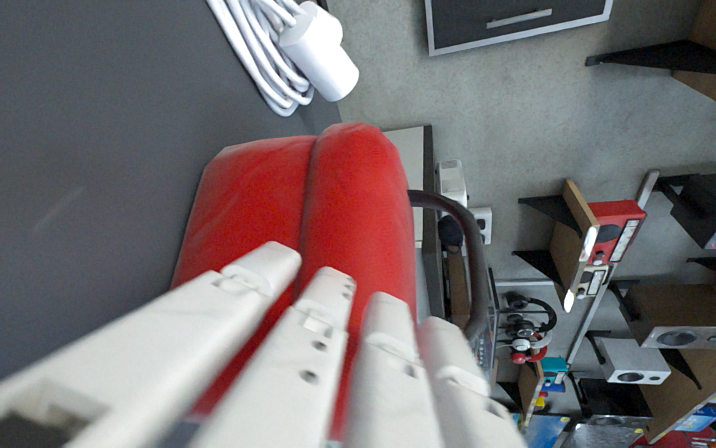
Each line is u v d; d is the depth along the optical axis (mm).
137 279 157
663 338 1183
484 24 772
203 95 210
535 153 1016
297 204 165
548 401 2316
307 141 188
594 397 1776
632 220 911
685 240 1166
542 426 2392
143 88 167
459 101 938
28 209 118
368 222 150
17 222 114
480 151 1038
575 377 2007
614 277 1349
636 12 742
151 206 167
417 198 206
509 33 777
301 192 168
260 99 278
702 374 1410
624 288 1381
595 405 1748
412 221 215
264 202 170
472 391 71
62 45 132
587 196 1097
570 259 1070
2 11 114
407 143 939
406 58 879
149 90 171
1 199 111
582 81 856
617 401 1739
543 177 1071
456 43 808
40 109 123
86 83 140
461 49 814
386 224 155
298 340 57
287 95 295
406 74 907
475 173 1097
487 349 1027
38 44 124
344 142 169
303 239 153
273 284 77
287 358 51
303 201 165
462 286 856
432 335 93
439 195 197
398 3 795
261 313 70
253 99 267
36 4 124
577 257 1011
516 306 1502
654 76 825
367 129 180
